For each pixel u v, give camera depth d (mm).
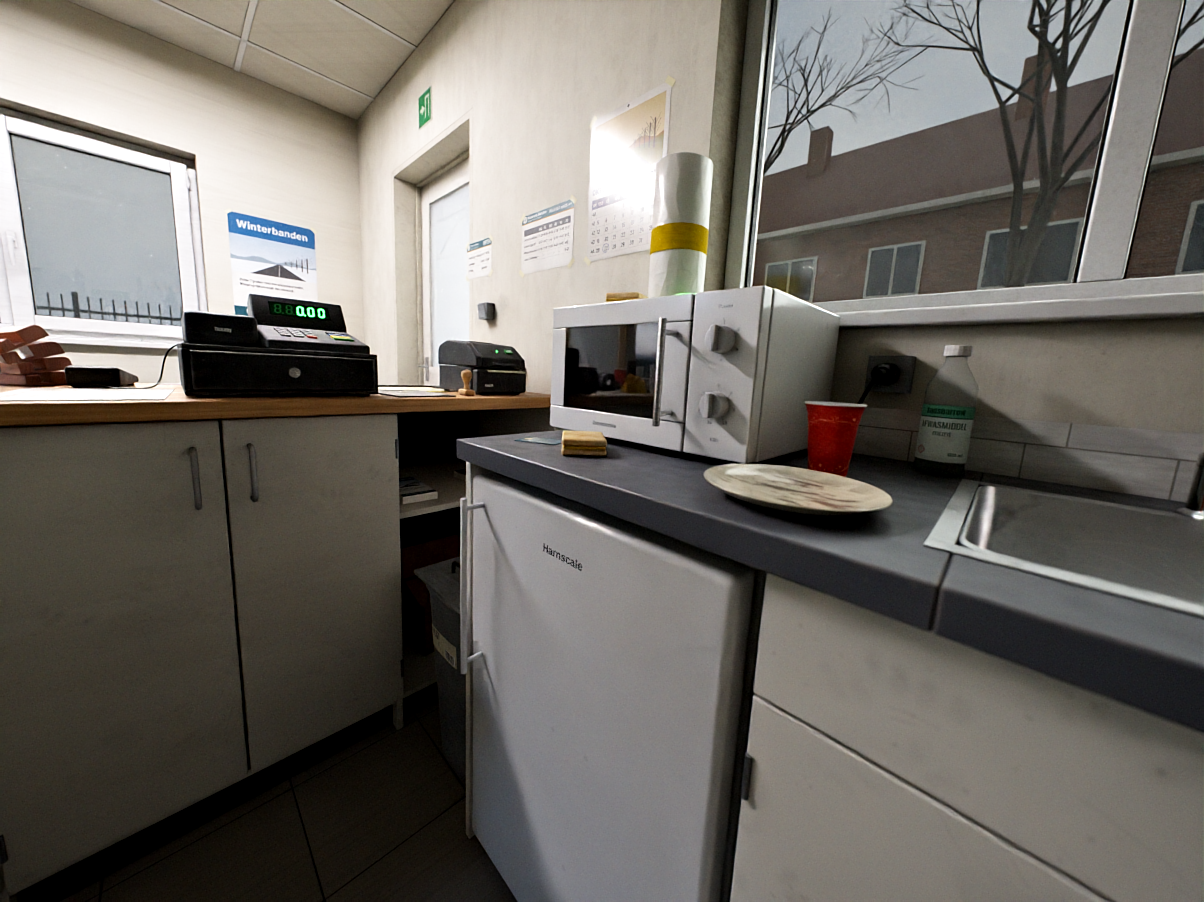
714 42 1017
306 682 996
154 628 798
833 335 809
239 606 886
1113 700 258
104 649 755
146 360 2241
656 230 943
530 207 1557
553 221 1471
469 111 1803
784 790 410
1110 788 261
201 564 834
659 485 531
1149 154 662
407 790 1030
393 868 870
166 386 1062
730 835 526
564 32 1370
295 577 951
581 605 597
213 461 825
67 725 736
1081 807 271
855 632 356
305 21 1970
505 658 755
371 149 2620
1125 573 526
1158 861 250
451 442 1750
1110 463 619
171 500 791
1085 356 641
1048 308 644
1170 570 502
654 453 745
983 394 724
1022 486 624
